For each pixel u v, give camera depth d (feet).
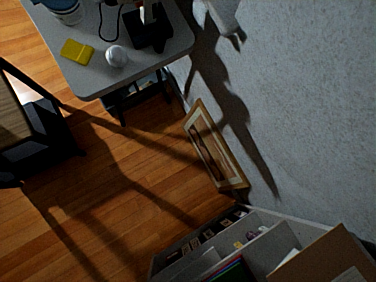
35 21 2.559
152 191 4.813
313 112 1.702
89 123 4.912
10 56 4.979
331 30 1.291
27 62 4.993
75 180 4.704
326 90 1.505
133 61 2.596
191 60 3.407
